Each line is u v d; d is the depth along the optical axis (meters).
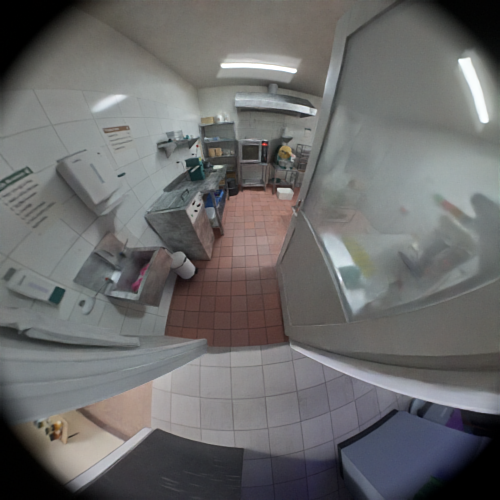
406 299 0.153
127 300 0.518
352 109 0.212
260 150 2.194
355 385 0.633
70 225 0.276
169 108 0.876
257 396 0.676
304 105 1.362
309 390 0.686
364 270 0.292
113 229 0.574
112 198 0.532
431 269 0.109
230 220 2.233
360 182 0.281
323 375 0.765
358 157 0.263
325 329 0.444
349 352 0.311
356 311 0.304
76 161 0.210
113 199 0.542
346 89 0.191
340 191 0.383
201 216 1.296
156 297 0.626
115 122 0.375
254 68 0.847
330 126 0.340
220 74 0.954
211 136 2.242
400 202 0.170
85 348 0.148
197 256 1.502
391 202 0.194
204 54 0.486
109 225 0.539
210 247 1.621
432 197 0.099
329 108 0.293
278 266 1.444
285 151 2.380
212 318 1.158
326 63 0.528
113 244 0.566
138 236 0.831
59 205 0.204
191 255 1.472
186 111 1.257
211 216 1.693
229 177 2.969
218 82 1.203
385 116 0.132
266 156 2.340
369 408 0.429
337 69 0.165
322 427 0.419
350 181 0.323
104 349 0.209
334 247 0.450
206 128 2.066
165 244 1.250
